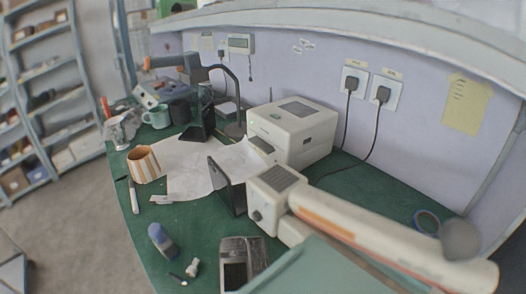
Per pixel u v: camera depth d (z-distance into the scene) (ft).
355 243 0.902
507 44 0.396
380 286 0.839
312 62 2.123
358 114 1.966
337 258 1.007
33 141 4.298
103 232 4.045
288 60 2.359
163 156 2.202
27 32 2.923
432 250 0.624
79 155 5.846
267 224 1.335
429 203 1.560
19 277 2.012
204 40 3.559
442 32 0.638
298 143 1.704
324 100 2.221
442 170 1.450
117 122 2.326
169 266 1.195
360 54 1.679
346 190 1.772
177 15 2.456
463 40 0.573
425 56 1.238
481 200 1.140
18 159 3.982
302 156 1.838
